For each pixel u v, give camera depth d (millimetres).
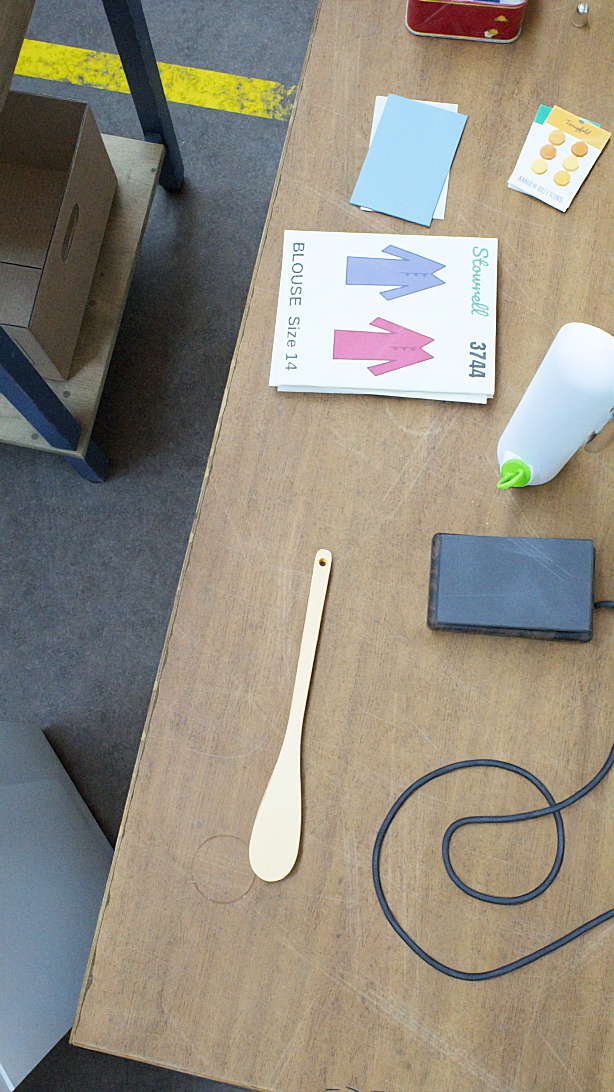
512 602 876
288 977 866
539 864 878
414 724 906
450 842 884
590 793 889
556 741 899
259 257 1002
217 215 1803
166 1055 857
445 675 914
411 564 935
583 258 991
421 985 861
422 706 909
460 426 961
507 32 1027
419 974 863
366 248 975
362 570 936
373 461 956
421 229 1003
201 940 874
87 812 1530
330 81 1040
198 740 909
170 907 881
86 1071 1523
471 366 947
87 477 1681
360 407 968
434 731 904
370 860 883
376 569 935
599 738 898
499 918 870
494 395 966
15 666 1651
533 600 872
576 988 857
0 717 1635
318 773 900
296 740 896
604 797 888
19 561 1686
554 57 1037
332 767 900
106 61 1874
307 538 943
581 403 721
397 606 928
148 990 867
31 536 1694
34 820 1263
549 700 906
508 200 1006
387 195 1007
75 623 1662
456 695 910
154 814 897
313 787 897
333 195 1014
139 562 1679
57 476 1714
